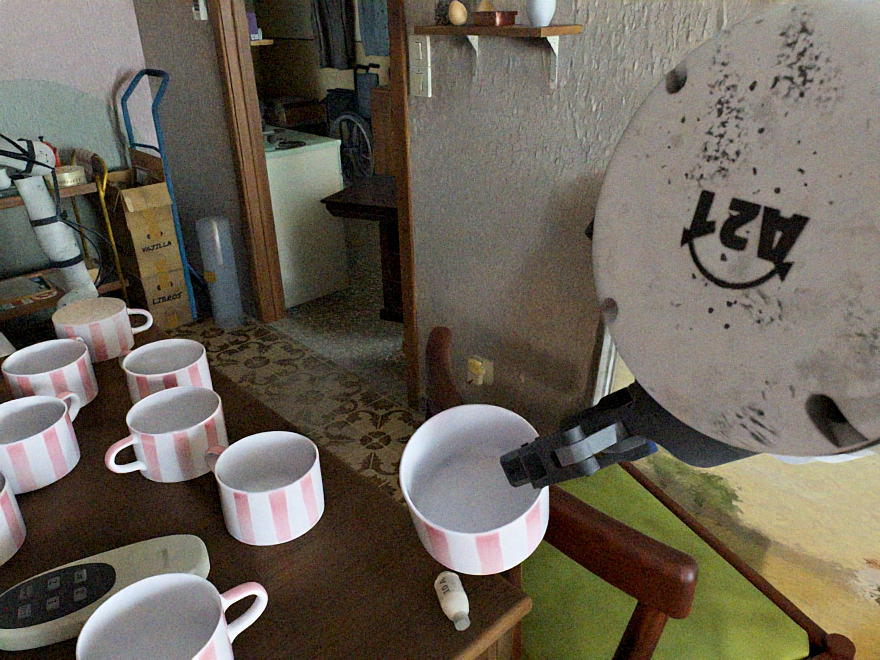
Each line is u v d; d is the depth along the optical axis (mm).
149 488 709
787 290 141
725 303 152
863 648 1384
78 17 3078
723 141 153
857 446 137
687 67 161
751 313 147
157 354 884
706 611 1044
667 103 165
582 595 1071
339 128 5626
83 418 833
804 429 139
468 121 1893
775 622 1035
